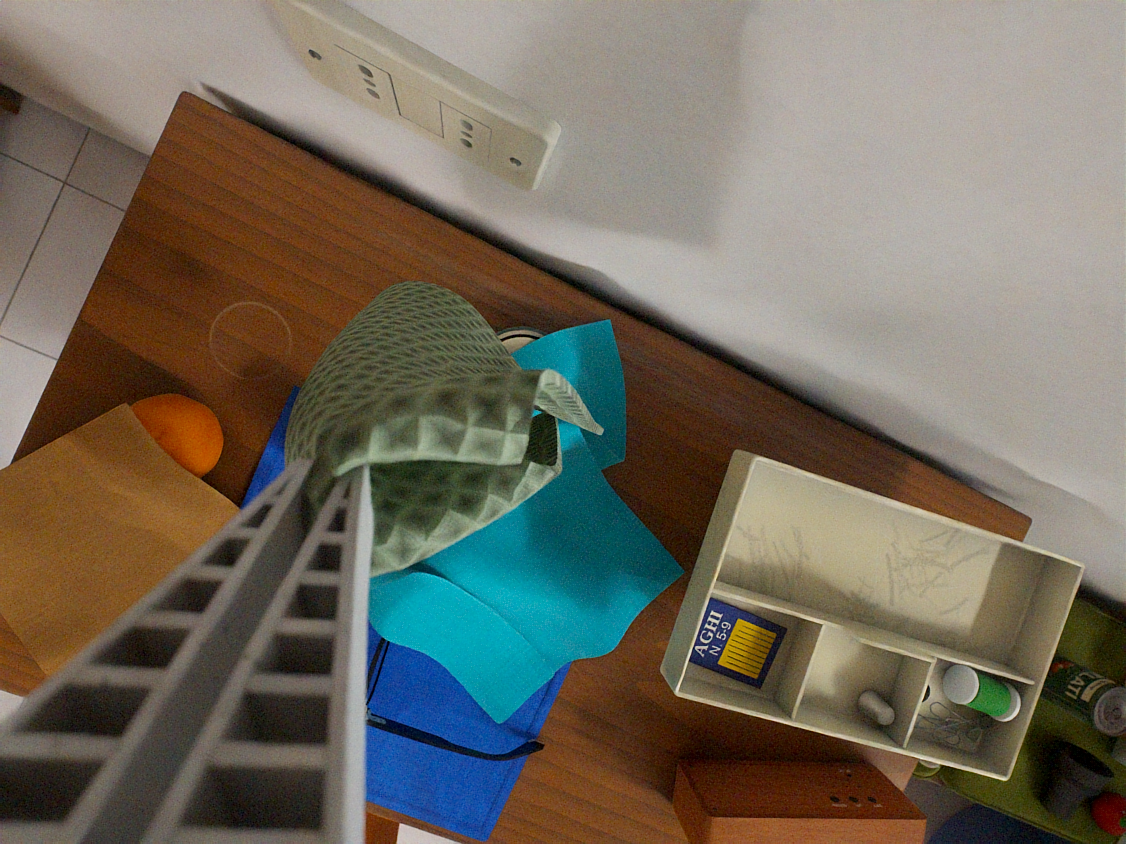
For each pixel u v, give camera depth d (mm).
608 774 539
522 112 254
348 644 92
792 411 537
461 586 468
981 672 503
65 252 1209
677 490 528
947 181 179
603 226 362
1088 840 1096
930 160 174
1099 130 138
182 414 427
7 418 1217
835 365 426
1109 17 113
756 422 533
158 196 455
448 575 461
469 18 211
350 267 477
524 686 518
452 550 459
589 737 534
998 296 231
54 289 1211
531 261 548
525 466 166
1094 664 1069
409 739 510
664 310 498
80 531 464
